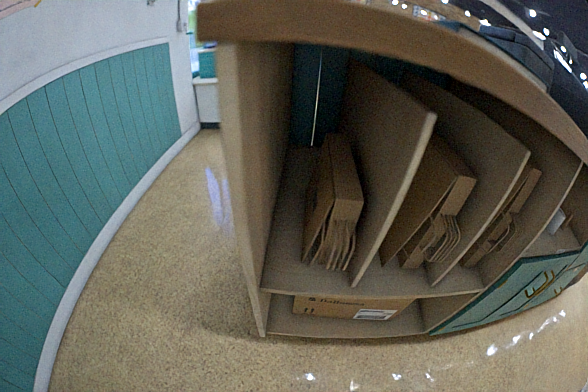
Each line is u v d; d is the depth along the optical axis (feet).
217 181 4.885
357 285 1.498
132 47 2.968
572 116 0.559
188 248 3.492
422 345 2.336
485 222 0.962
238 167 0.752
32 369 0.836
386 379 2.040
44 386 0.882
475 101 1.632
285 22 0.422
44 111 1.557
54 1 0.772
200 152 5.844
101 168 3.048
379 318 2.285
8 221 1.139
